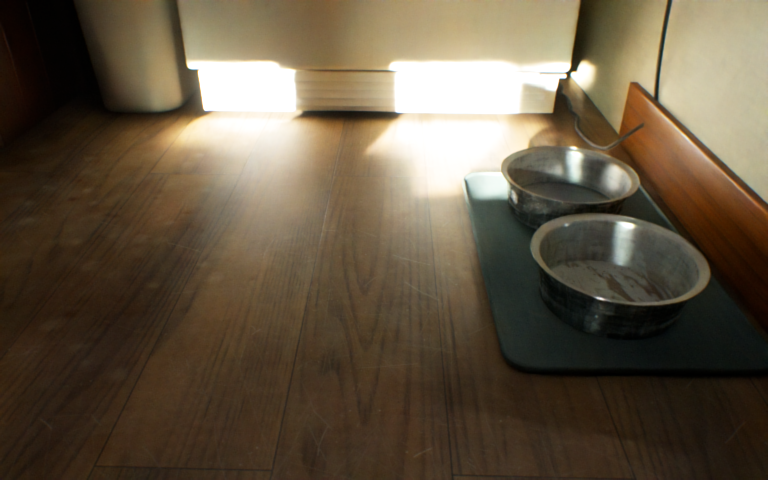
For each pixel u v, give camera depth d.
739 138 0.759
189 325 0.690
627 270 0.773
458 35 1.112
